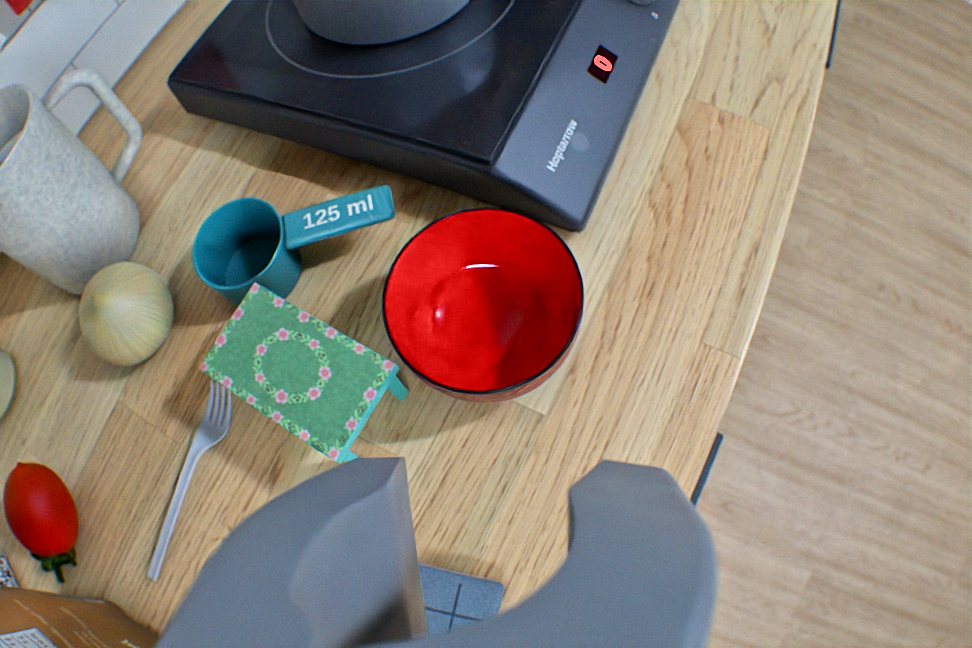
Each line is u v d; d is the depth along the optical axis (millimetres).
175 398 435
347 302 446
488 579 366
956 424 1192
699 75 486
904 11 1640
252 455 414
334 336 370
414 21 437
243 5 498
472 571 373
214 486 409
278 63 462
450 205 465
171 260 478
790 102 469
